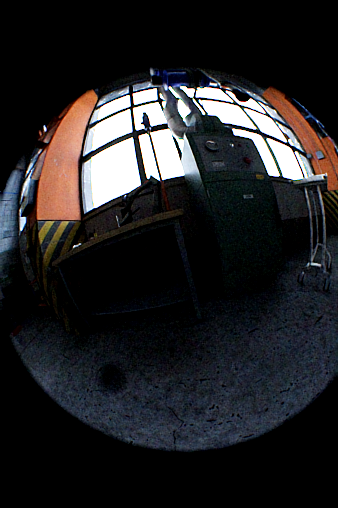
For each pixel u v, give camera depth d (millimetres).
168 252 1345
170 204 1218
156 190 827
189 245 1346
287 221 1367
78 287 894
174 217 588
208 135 551
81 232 1090
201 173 642
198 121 563
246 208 719
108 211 1162
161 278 1414
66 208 798
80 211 1068
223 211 715
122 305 920
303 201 1292
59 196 649
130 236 603
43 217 468
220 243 765
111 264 1320
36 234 415
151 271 1383
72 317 671
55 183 529
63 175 618
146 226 598
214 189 675
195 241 1340
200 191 766
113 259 1307
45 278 516
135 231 599
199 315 763
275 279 938
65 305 640
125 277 1375
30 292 1187
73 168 761
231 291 865
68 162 618
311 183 310
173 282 1190
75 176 852
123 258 1316
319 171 876
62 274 608
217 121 516
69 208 851
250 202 709
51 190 500
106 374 361
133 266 1350
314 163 880
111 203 1112
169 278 1328
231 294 918
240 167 633
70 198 845
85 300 943
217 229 741
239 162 622
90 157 913
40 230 448
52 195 535
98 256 1278
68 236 853
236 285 856
